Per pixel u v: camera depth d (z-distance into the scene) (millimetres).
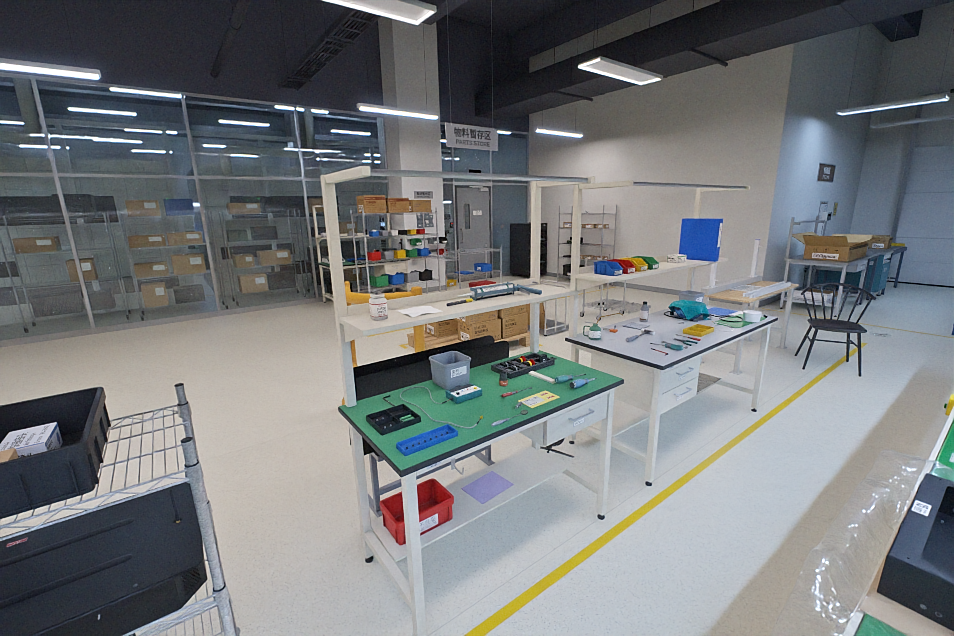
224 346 5357
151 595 997
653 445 2426
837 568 1897
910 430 3031
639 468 2675
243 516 2319
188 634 1661
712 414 3344
